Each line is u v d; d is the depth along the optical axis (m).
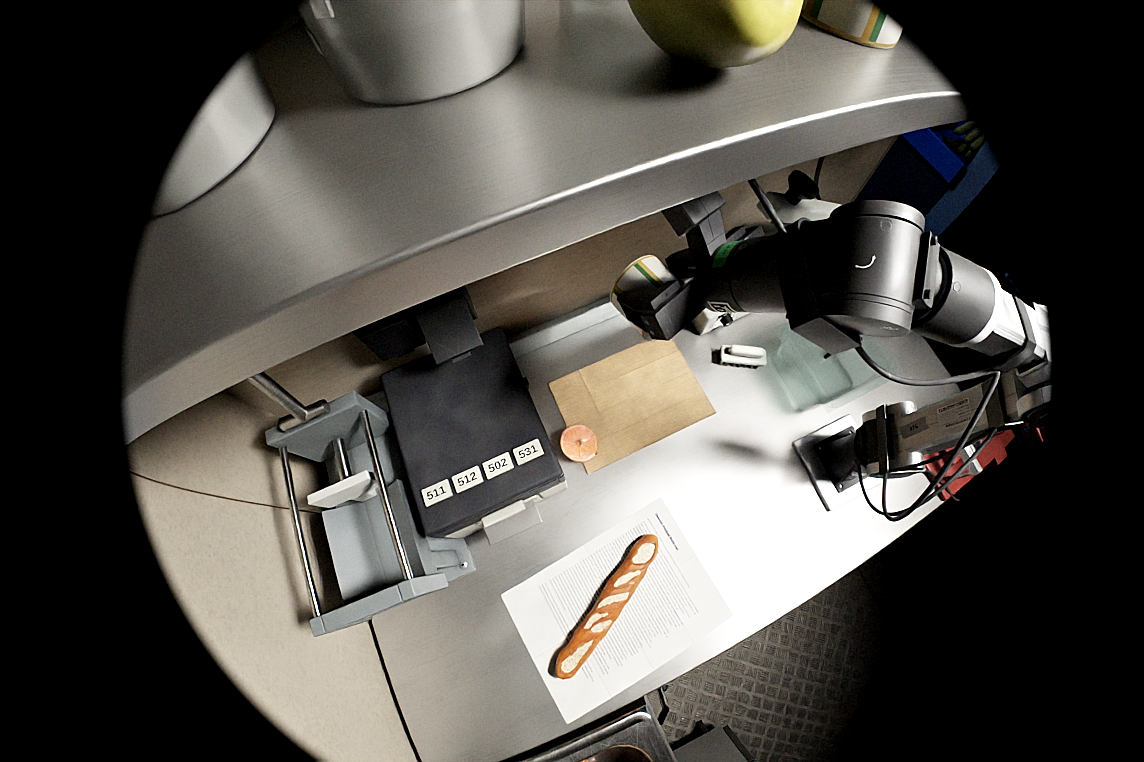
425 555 0.504
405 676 0.564
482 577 0.620
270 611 0.423
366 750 0.444
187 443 0.404
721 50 0.146
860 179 0.777
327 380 0.598
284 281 0.136
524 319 0.699
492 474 0.513
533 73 0.178
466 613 0.600
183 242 0.146
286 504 0.547
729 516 0.649
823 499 0.648
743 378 0.739
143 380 0.123
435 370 0.573
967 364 1.614
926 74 0.189
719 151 0.161
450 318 0.490
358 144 0.162
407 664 0.570
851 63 0.185
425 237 0.141
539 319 0.721
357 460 0.567
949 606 1.310
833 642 1.298
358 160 0.158
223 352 0.134
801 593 0.601
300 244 0.142
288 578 0.483
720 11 0.129
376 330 0.478
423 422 0.544
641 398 0.723
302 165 0.159
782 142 0.172
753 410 0.716
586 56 0.183
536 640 0.584
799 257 0.251
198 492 0.396
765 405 0.719
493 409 0.550
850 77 0.180
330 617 0.400
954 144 1.252
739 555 0.626
